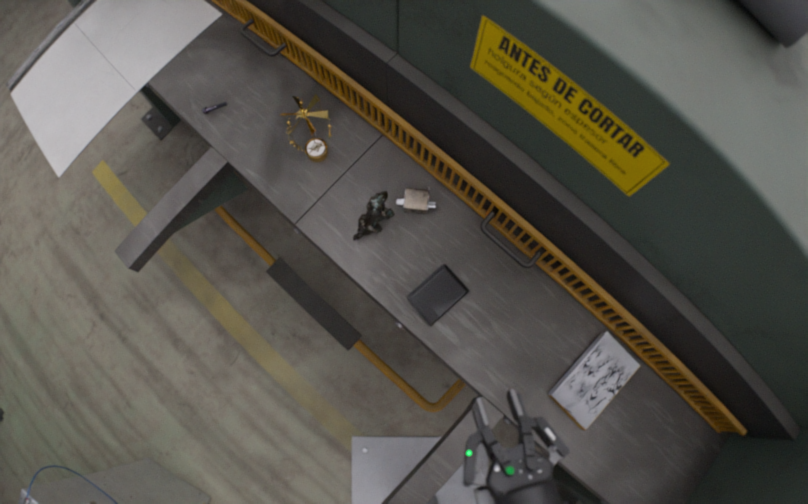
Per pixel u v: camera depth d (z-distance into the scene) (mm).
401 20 726
